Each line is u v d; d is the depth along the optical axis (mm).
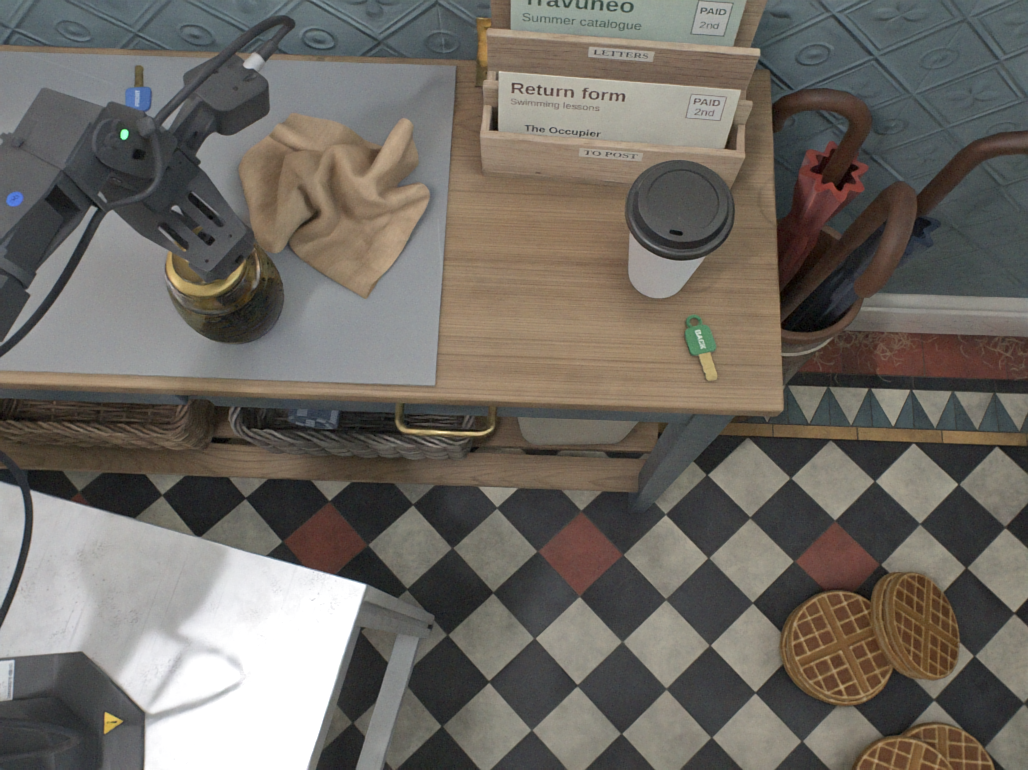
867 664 1512
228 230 666
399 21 967
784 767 1536
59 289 613
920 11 922
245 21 976
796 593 1614
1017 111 1079
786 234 1220
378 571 1626
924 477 1670
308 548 1637
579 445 1511
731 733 1551
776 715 1559
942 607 1569
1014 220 1337
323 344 894
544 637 1594
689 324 898
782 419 1700
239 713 848
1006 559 1629
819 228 1182
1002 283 1554
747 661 1583
